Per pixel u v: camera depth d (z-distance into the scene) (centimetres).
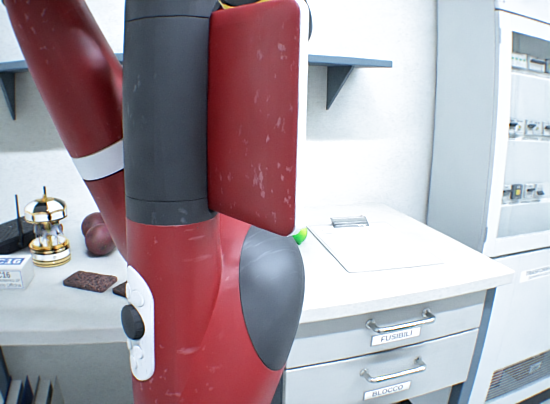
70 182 120.4
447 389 143.6
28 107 111.7
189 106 34.5
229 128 34.4
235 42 32.6
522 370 168.5
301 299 43.2
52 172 118.1
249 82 32.0
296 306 42.2
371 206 145.7
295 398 85.5
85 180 52.7
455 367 97.8
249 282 40.7
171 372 38.2
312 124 138.2
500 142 121.3
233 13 32.7
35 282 82.0
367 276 92.2
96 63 46.2
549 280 143.4
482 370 142.9
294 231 32.2
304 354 83.4
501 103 118.4
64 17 43.1
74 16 44.1
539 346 151.7
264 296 40.5
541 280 141.7
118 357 136.5
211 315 39.5
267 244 43.2
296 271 43.3
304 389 85.5
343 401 89.5
